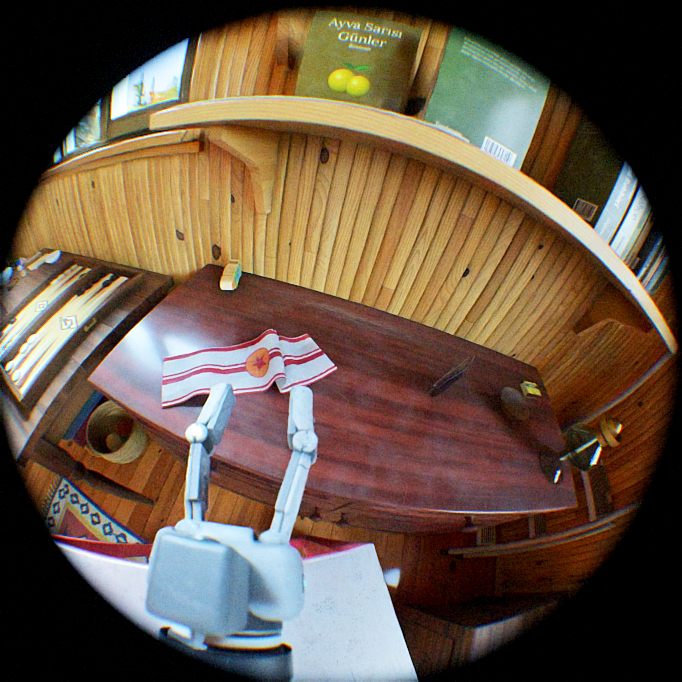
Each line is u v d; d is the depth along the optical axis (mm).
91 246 573
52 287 420
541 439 380
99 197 428
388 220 420
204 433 103
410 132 150
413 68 202
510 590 548
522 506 272
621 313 285
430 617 429
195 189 420
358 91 201
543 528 497
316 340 441
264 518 799
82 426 693
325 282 550
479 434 366
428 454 325
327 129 190
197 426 104
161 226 497
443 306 521
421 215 394
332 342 447
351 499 265
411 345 492
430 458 321
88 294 447
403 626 494
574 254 334
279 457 282
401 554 777
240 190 417
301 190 404
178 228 497
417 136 151
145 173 386
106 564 113
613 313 310
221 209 452
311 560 201
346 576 192
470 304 497
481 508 270
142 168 375
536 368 558
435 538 840
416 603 592
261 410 322
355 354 438
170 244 536
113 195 428
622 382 494
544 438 383
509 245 385
